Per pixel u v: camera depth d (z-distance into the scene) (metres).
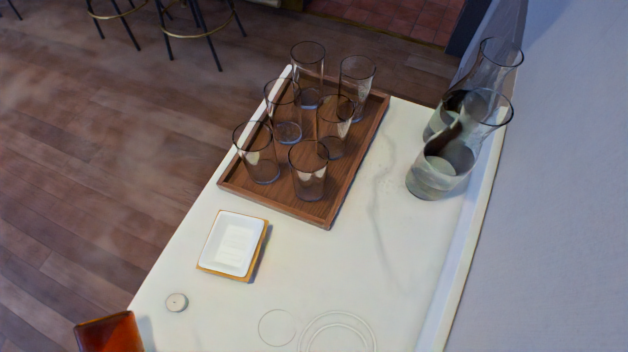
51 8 2.312
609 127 0.305
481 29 1.616
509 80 0.702
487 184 0.585
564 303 0.272
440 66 1.981
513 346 0.317
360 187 0.671
